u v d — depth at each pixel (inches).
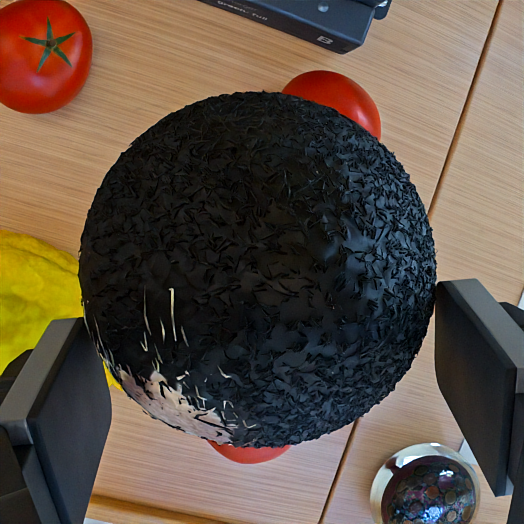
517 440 3.60
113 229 3.86
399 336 3.96
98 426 4.42
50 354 3.90
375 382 4.18
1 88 11.68
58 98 12.35
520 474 2.32
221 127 3.86
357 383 3.90
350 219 3.53
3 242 11.94
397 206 4.00
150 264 3.65
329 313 3.39
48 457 3.35
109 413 4.77
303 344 3.42
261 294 3.34
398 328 3.87
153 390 4.09
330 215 3.46
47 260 12.32
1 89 11.69
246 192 3.48
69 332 4.18
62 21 11.80
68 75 12.14
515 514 2.13
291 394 3.75
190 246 3.48
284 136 3.78
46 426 3.37
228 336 3.47
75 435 3.87
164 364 3.86
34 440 3.29
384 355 3.90
